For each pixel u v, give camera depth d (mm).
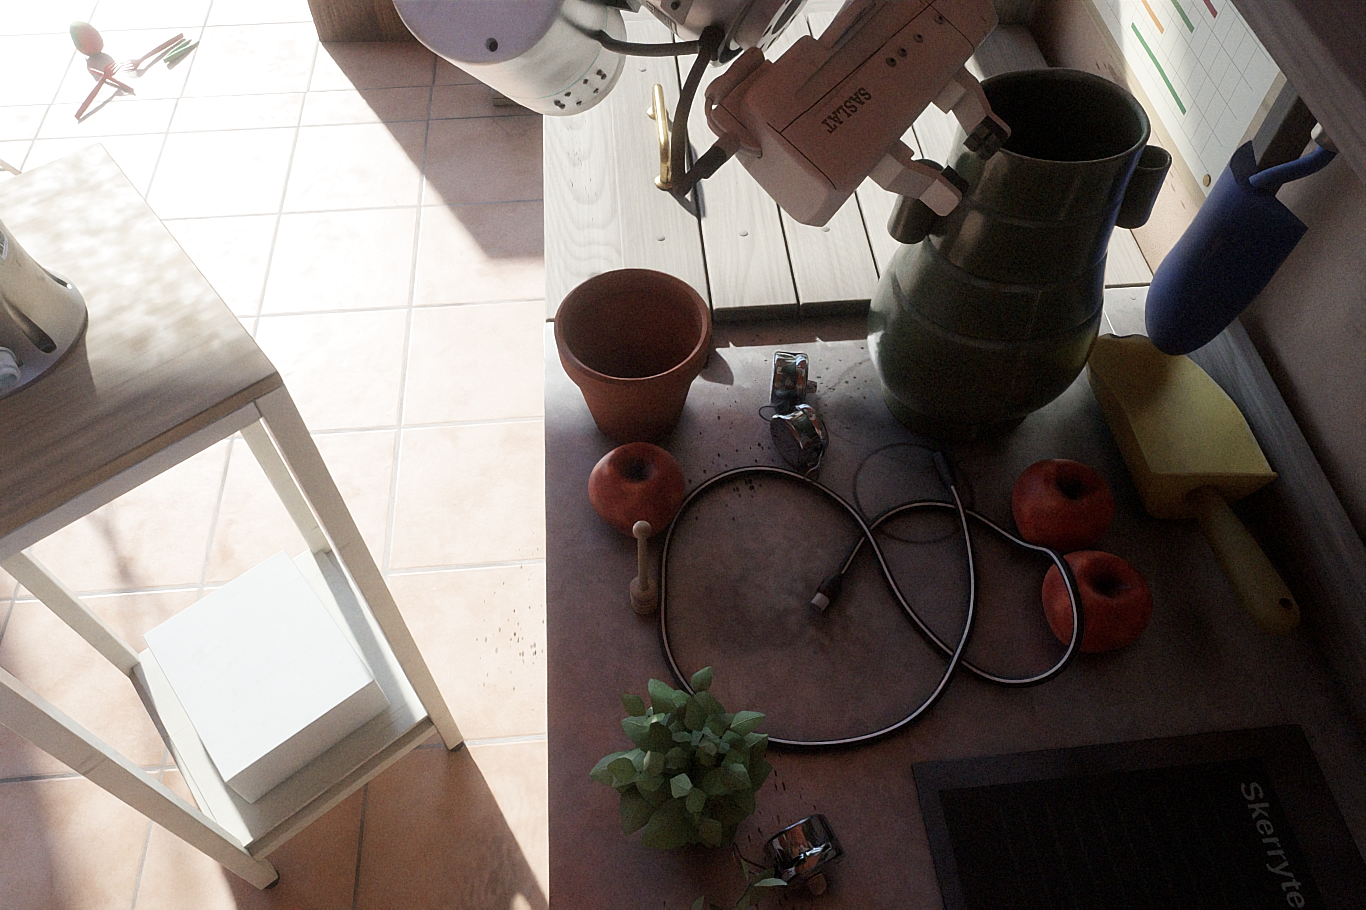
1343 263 724
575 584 753
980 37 571
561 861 639
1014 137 702
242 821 1379
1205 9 852
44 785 1554
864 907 623
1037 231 645
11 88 2576
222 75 2610
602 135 1059
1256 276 658
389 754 1449
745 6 525
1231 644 726
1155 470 810
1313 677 711
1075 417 845
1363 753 680
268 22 2750
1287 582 755
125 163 2407
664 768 571
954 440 828
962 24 568
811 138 496
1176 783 661
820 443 791
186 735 1448
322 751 1425
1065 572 691
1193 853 636
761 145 501
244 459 1909
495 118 2510
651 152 1012
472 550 1796
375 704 1438
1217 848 638
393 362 2049
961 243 673
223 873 1480
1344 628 697
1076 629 675
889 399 847
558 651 721
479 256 2227
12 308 799
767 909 623
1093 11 1045
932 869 636
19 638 1696
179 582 1758
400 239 2258
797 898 626
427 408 1981
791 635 729
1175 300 714
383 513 1840
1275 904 618
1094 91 661
